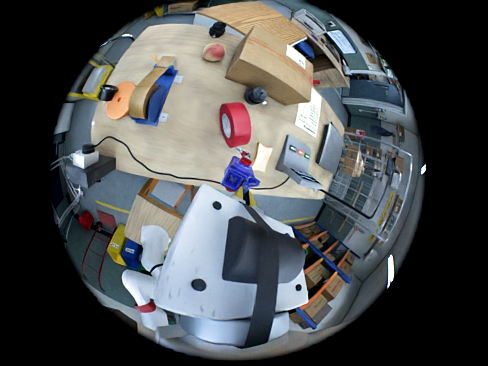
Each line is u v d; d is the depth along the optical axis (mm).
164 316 118
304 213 2486
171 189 994
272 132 485
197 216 59
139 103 185
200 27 185
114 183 908
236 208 84
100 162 199
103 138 230
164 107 307
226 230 63
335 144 634
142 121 284
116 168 294
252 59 218
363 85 1069
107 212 920
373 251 851
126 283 138
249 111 419
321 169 726
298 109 489
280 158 531
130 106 179
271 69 245
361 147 1852
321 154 619
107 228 948
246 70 264
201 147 405
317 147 633
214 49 223
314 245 1849
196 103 344
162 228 512
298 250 56
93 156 163
